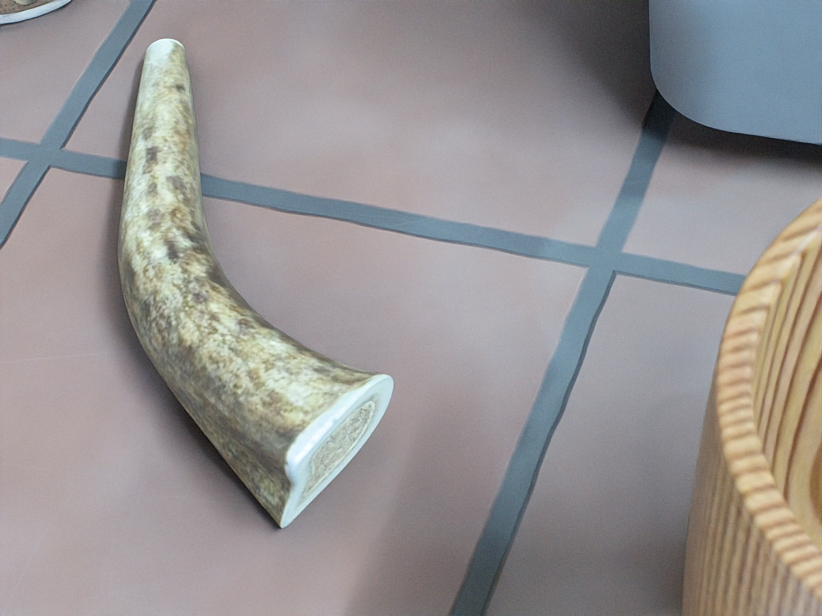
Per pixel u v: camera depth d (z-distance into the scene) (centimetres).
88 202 56.5
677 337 51.5
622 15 59.2
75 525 49.6
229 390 48.4
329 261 54.2
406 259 54.0
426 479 49.5
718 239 53.5
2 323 53.9
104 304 54.0
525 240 54.1
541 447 49.8
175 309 50.5
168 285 51.1
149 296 51.1
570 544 47.9
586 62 58.1
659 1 52.3
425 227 54.7
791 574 30.6
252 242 54.9
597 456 49.4
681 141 55.8
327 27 60.1
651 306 52.2
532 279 53.2
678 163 55.3
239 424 47.9
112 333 53.4
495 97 57.6
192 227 52.9
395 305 53.1
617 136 56.2
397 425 50.6
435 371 51.6
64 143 58.0
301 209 55.5
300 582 47.9
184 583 48.2
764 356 35.2
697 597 34.7
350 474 49.8
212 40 60.2
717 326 51.6
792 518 31.1
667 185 54.8
